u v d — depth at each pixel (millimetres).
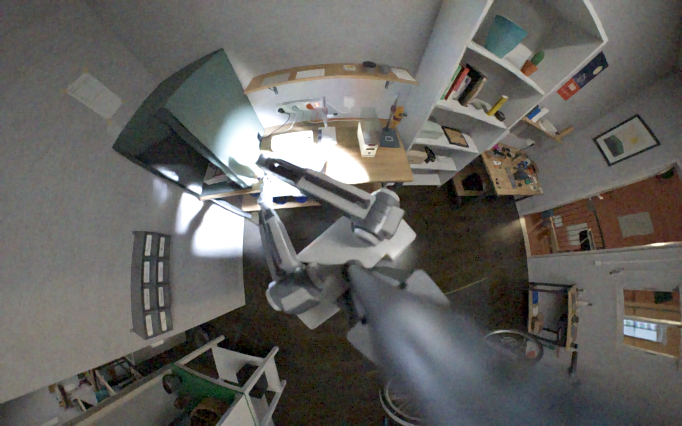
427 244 1531
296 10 299
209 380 499
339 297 571
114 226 265
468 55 407
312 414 911
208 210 1030
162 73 322
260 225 553
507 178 935
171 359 955
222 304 1001
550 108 434
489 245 1495
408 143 981
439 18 272
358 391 1043
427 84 573
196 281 782
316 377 1112
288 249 473
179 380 411
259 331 1267
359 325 260
